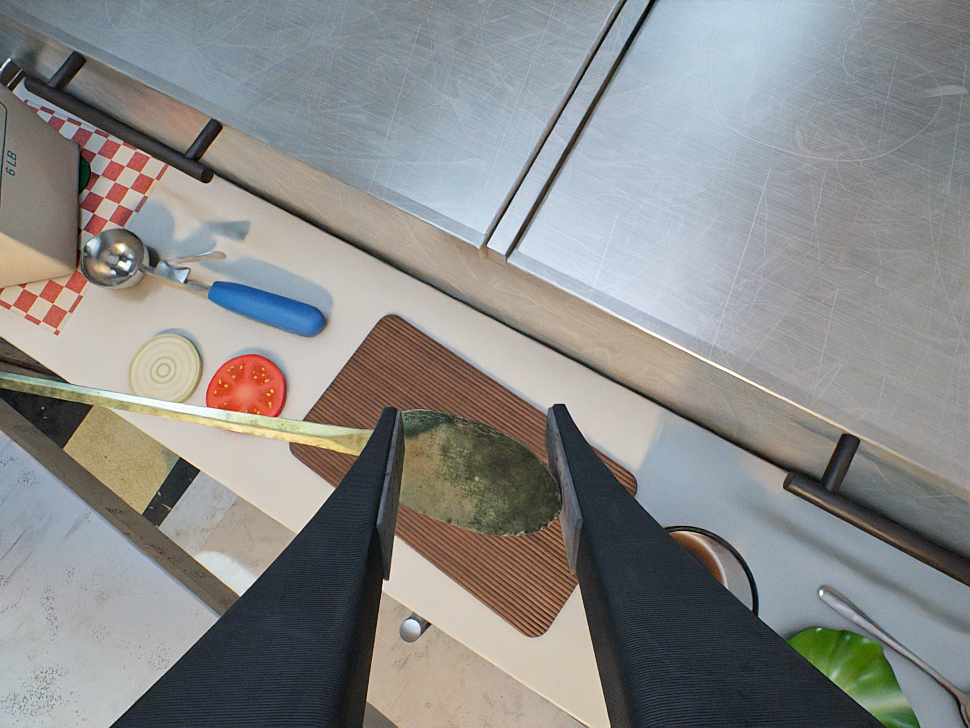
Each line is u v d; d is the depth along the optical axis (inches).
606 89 13.77
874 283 12.15
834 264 12.33
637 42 13.81
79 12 16.59
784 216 12.65
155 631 16.25
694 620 3.41
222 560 43.11
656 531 4.07
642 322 12.73
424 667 39.91
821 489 11.54
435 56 14.58
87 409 58.06
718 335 12.47
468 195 13.86
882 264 12.18
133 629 16.33
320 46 15.15
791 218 12.62
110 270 20.01
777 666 3.15
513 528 5.14
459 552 16.76
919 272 12.04
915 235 12.17
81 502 17.41
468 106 14.22
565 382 17.79
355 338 18.85
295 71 15.15
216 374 18.75
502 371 18.08
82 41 16.39
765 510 16.32
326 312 19.18
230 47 15.58
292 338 19.07
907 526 15.79
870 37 12.97
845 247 12.35
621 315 12.82
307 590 3.59
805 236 12.51
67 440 57.46
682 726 2.86
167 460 55.88
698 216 12.94
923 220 12.19
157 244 20.49
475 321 18.57
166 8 16.12
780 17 13.36
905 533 11.19
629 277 12.96
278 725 2.85
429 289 19.01
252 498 17.90
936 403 11.61
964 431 11.46
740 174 12.94
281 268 19.75
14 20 16.91
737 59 13.36
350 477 4.60
